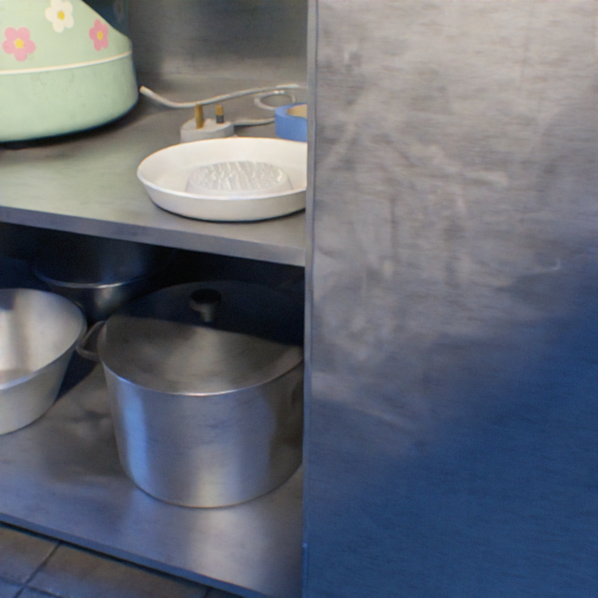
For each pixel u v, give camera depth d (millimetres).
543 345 372
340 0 323
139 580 741
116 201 504
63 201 504
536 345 374
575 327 361
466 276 368
